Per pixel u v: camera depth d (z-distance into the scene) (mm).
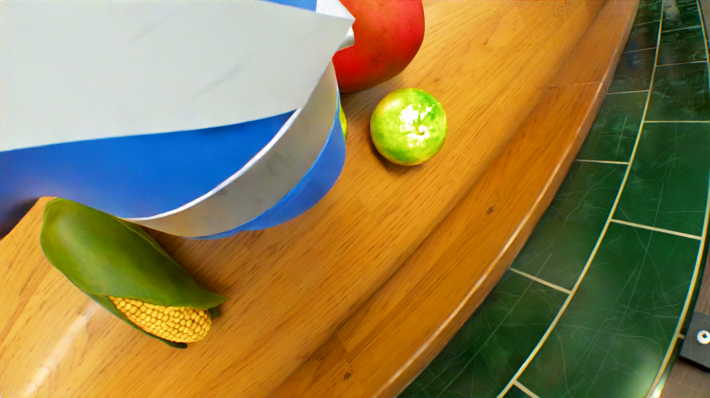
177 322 147
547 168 235
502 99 305
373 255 258
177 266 168
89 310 159
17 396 121
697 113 151
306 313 238
